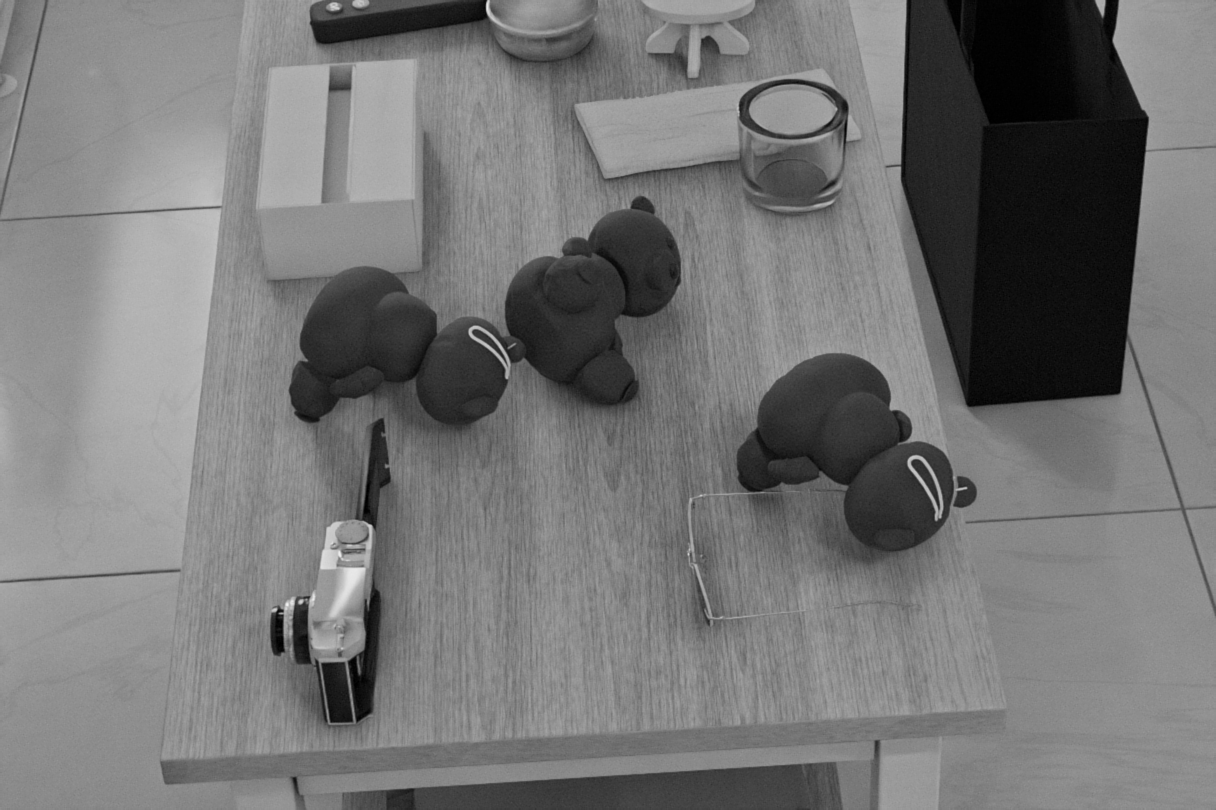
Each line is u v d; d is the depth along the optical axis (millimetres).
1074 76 2757
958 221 2668
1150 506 2576
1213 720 2357
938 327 2804
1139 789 2299
